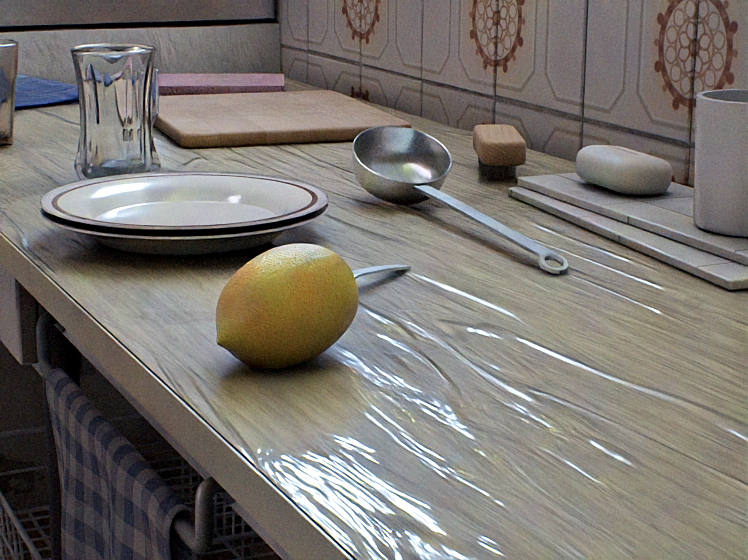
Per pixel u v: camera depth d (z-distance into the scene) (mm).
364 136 1140
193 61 1896
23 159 1297
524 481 599
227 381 718
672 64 1206
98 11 1832
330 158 1313
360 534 549
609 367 743
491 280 907
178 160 1298
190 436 682
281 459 620
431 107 1584
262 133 1371
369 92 1717
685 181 1207
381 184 1100
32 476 1930
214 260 951
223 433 649
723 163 952
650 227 1004
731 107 940
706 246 950
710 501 581
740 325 817
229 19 2099
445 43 1541
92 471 931
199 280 902
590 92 1315
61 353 1088
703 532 553
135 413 1884
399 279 908
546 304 856
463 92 1521
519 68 1417
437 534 549
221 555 1779
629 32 1254
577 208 1080
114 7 1839
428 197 1117
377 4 1675
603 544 542
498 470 610
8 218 1067
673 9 1197
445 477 603
